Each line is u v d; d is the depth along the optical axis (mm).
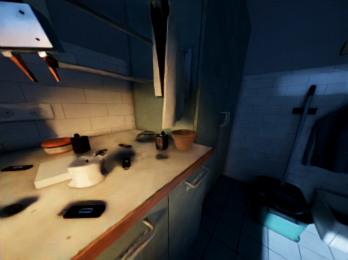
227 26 575
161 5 147
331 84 781
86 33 553
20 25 208
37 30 216
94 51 591
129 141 589
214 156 933
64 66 216
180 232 462
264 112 1041
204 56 466
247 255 677
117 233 185
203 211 953
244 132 1181
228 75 756
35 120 489
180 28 481
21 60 248
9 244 156
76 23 519
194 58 476
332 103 798
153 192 251
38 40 222
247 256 673
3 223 183
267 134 1067
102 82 649
